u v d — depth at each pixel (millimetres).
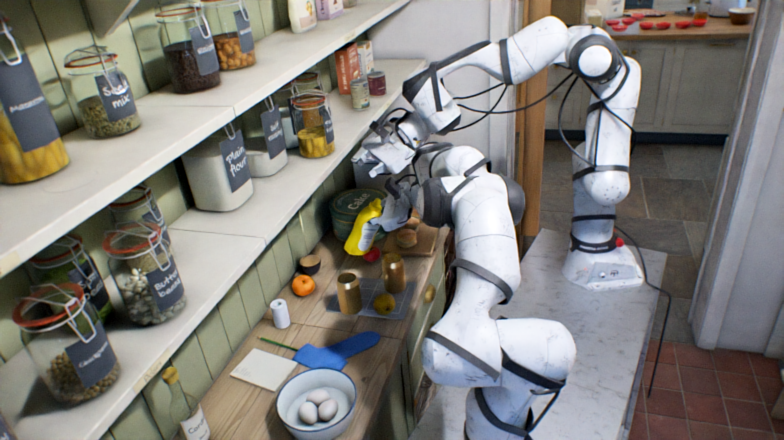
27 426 738
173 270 890
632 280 1559
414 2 2154
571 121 4589
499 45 1316
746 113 2088
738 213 2164
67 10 916
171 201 1207
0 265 583
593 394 1236
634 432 2181
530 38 1280
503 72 1320
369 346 1467
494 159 2368
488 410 934
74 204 681
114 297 984
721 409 2231
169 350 861
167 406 1245
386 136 1487
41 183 751
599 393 1237
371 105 1787
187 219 1219
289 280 1802
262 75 1146
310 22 1535
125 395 776
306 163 1426
